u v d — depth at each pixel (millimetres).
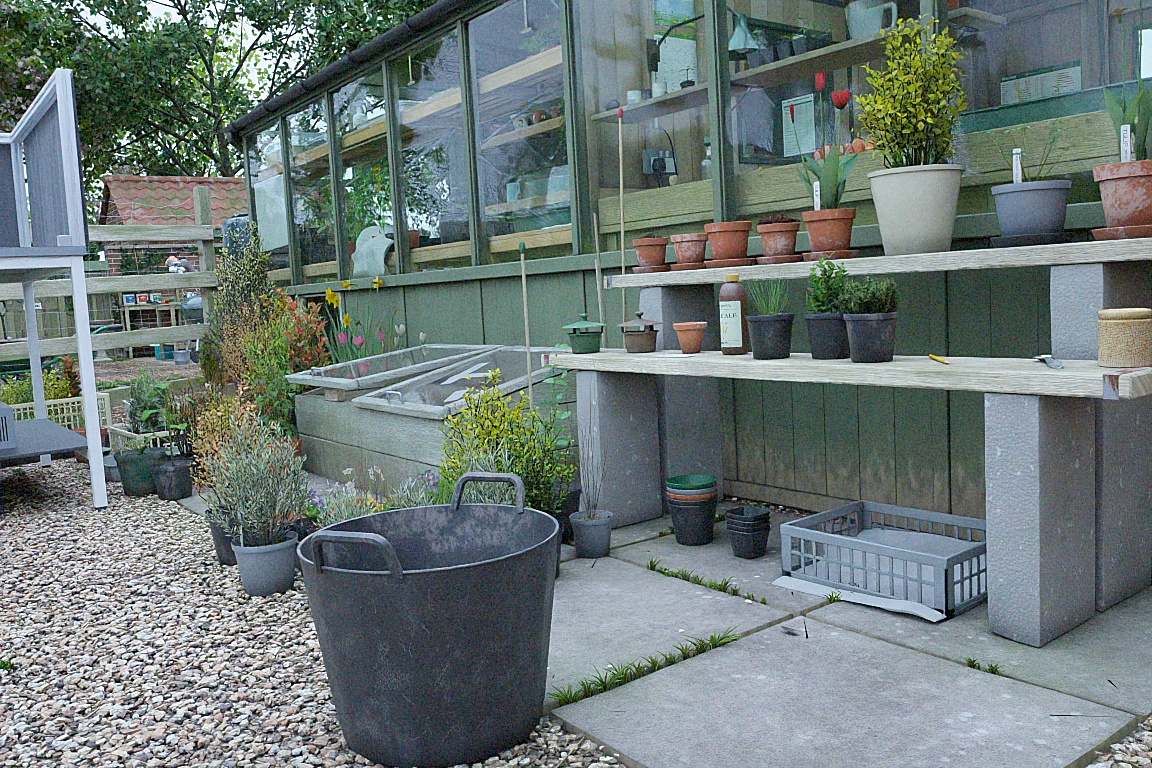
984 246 2167
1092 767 1200
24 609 2129
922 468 2356
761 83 2854
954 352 2255
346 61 4587
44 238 3882
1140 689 1421
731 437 2870
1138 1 4339
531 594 1344
